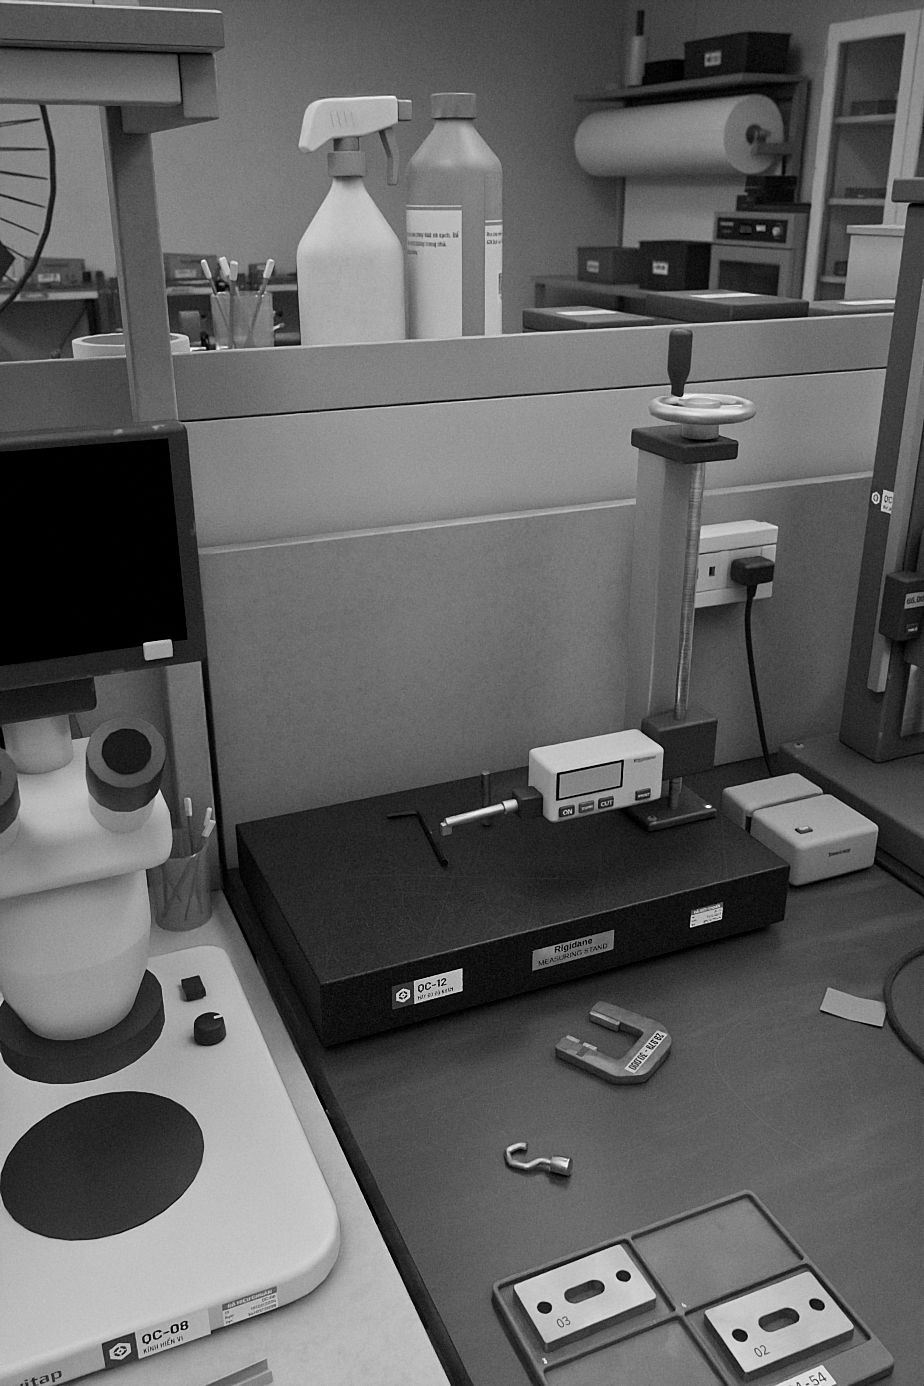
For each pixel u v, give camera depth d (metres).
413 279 1.088
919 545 1.122
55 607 0.569
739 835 1.025
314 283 1.041
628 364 1.110
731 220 4.652
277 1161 0.733
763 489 1.186
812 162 4.937
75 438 0.547
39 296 4.974
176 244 5.542
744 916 0.982
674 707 1.016
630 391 1.121
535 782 0.985
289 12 5.384
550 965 0.916
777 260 4.443
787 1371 0.631
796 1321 0.658
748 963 0.966
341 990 0.846
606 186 6.264
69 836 0.586
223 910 1.040
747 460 1.201
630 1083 0.837
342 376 1.008
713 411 0.883
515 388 1.074
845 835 1.063
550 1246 0.710
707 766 1.032
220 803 1.074
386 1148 0.783
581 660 1.172
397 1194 0.747
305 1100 0.824
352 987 0.849
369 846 1.011
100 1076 0.657
